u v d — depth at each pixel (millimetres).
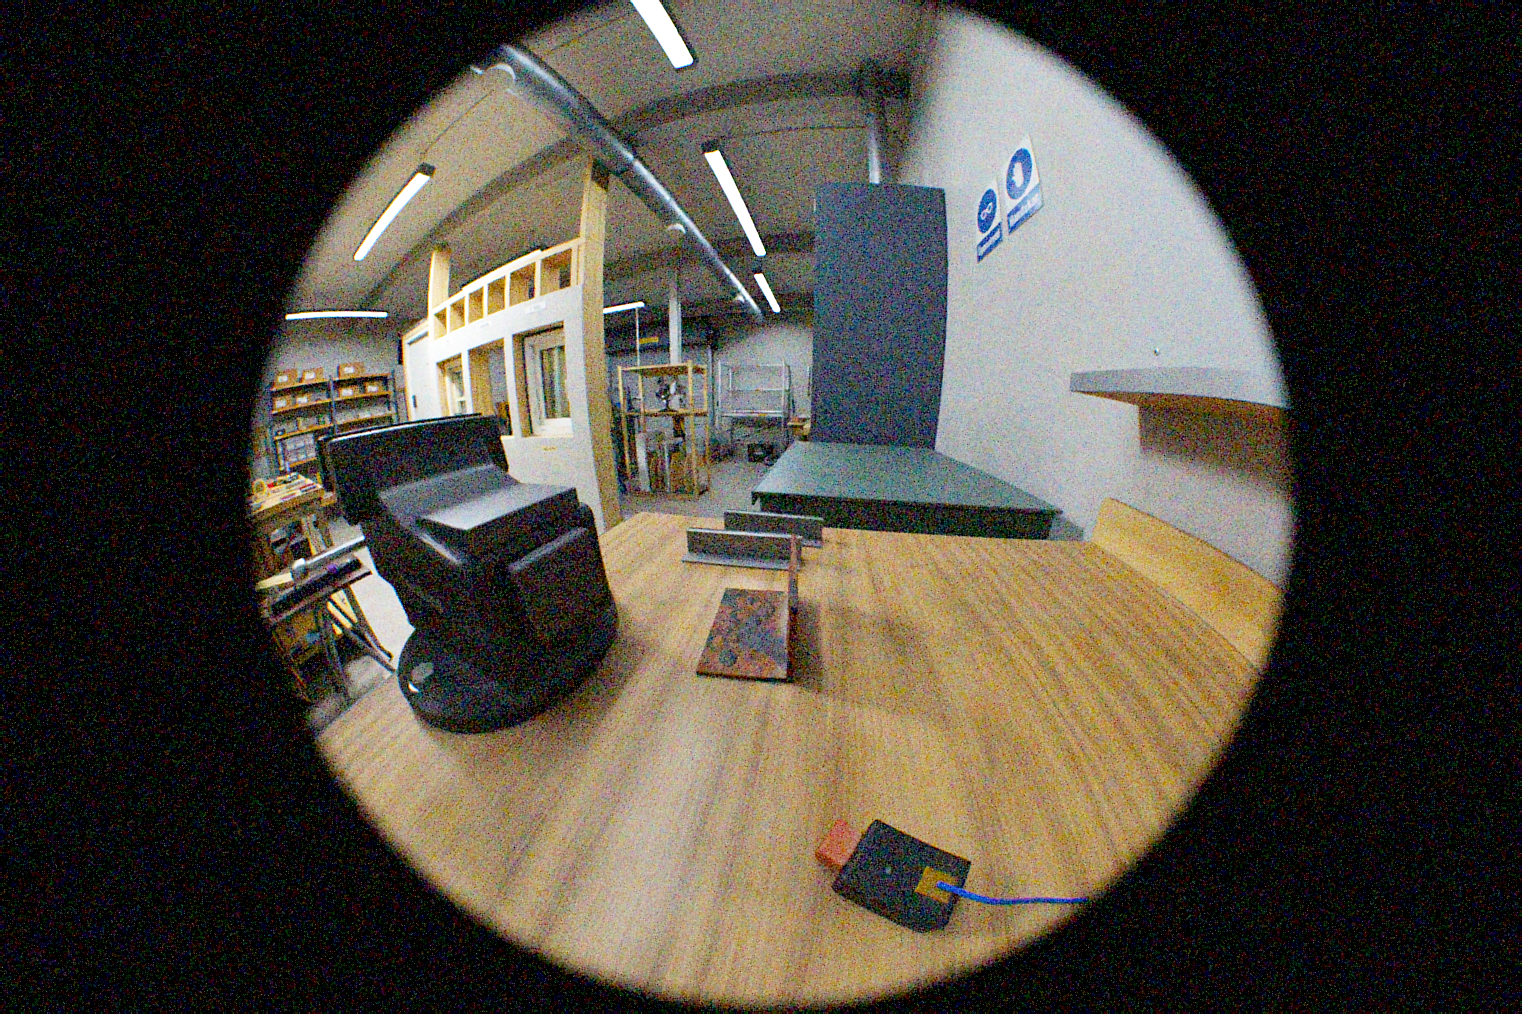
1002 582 253
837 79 849
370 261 1252
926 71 557
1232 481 126
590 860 64
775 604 229
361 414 2371
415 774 64
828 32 545
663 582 261
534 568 120
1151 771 59
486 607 103
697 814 91
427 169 654
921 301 924
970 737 118
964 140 540
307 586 349
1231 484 127
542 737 112
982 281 654
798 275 3760
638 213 2157
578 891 50
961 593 242
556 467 1723
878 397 1055
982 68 289
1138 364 231
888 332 980
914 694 149
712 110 972
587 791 92
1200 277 109
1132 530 251
